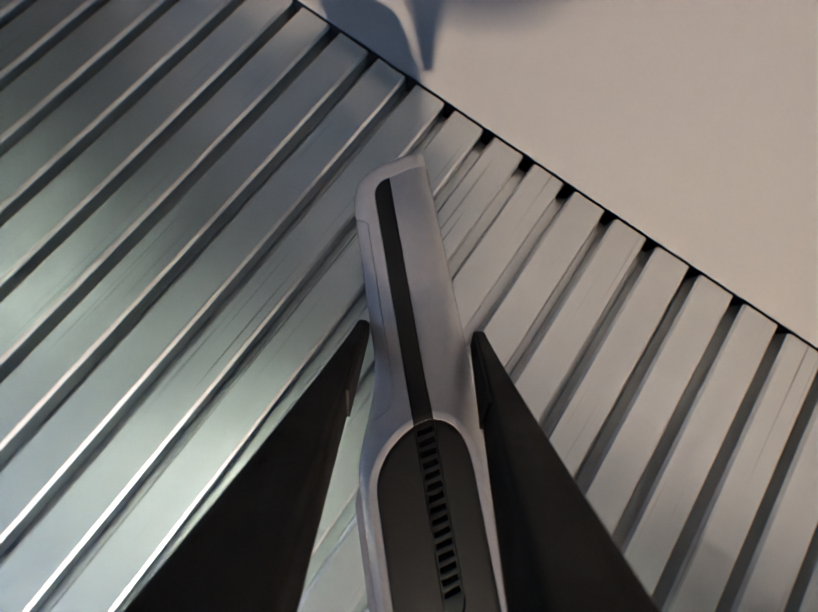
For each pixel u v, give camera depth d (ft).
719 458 0.640
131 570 0.525
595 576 0.208
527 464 0.275
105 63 0.698
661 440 0.647
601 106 0.523
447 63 0.631
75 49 0.679
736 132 0.445
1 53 0.667
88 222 0.618
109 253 0.614
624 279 0.712
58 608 0.510
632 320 0.655
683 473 0.608
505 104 0.628
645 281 0.671
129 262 0.610
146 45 0.692
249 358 0.631
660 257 0.683
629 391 0.650
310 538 0.250
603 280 0.666
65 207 0.620
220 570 0.193
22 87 0.657
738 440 0.630
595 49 0.463
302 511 0.229
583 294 0.658
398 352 0.435
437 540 0.372
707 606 0.571
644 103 0.482
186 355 0.587
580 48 0.473
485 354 0.409
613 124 0.535
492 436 0.324
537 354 0.630
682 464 0.611
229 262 0.622
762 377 0.665
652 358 0.652
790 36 0.347
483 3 0.502
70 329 0.582
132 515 0.538
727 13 0.360
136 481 0.554
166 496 0.546
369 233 0.468
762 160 0.454
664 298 0.668
